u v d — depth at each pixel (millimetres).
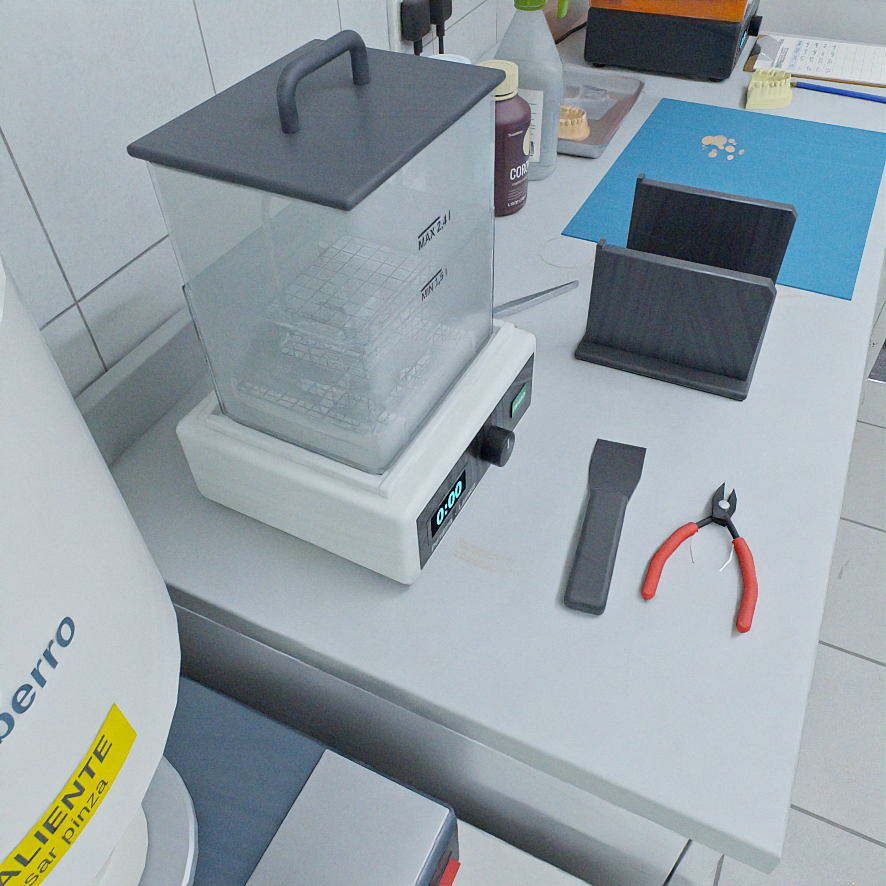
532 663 500
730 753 456
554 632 516
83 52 531
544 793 500
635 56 1156
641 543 564
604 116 1067
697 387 673
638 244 764
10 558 181
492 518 585
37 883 217
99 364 626
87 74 539
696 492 597
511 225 879
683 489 599
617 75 1174
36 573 191
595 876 559
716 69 1123
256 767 454
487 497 599
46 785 208
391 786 441
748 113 1063
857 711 1381
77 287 584
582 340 715
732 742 461
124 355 648
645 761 455
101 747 228
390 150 391
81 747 219
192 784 448
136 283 637
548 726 471
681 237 740
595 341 708
